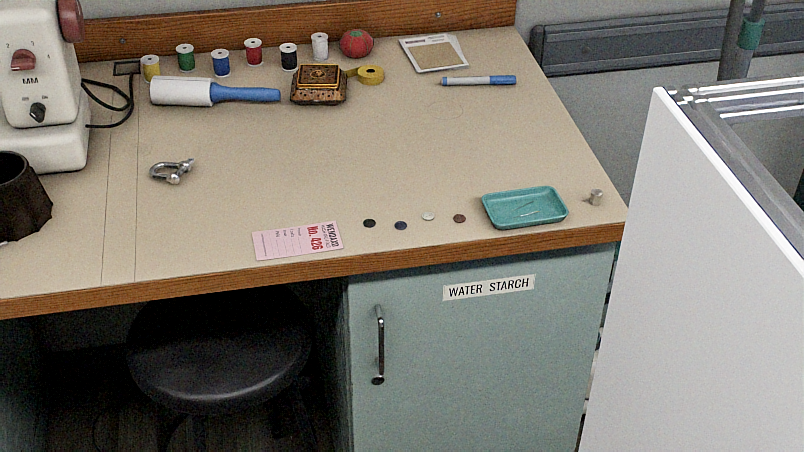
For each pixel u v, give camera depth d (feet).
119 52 5.797
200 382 5.175
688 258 1.796
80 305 4.292
